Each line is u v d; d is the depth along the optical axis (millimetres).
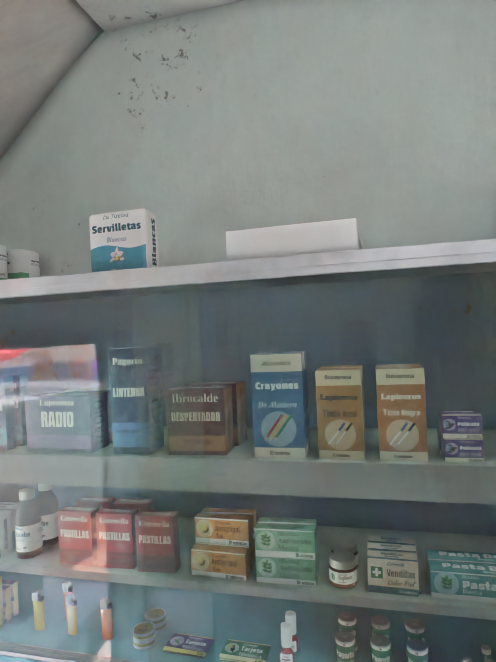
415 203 1033
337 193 1075
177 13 1154
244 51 1120
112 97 1210
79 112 1235
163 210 1181
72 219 1246
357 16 1055
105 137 1217
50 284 896
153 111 1182
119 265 934
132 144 1199
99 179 1224
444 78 1014
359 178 1062
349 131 1066
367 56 1052
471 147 1004
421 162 1029
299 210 1097
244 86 1122
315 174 1087
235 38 1125
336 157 1074
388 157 1046
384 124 1047
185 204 1166
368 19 1050
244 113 1124
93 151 1227
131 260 927
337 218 1076
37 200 1272
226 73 1132
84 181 1235
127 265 929
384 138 1047
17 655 931
